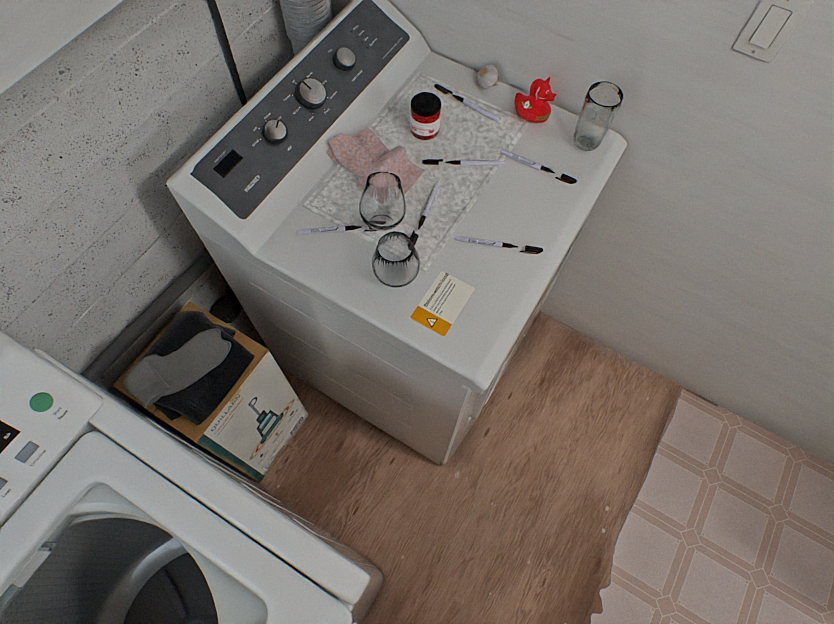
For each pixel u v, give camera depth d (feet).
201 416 3.987
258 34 4.016
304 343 4.710
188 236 4.433
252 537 2.712
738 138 3.613
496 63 4.175
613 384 6.364
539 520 5.704
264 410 4.910
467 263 3.517
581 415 6.198
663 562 5.548
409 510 5.723
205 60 3.704
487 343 3.279
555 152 3.932
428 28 4.257
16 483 2.666
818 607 5.398
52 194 3.190
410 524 5.664
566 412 6.209
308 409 6.169
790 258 4.145
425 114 3.707
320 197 3.704
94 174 3.369
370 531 5.628
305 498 5.755
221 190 3.430
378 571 4.792
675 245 4.672
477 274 3.484
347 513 5.699
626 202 4.584
